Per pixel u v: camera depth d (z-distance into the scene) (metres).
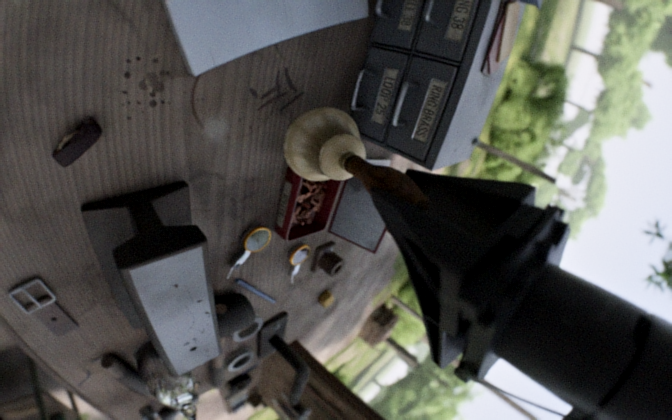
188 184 0.245
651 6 5.528
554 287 0.094
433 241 0.109
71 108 0.135
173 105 0.195
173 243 0.168
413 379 11.740
